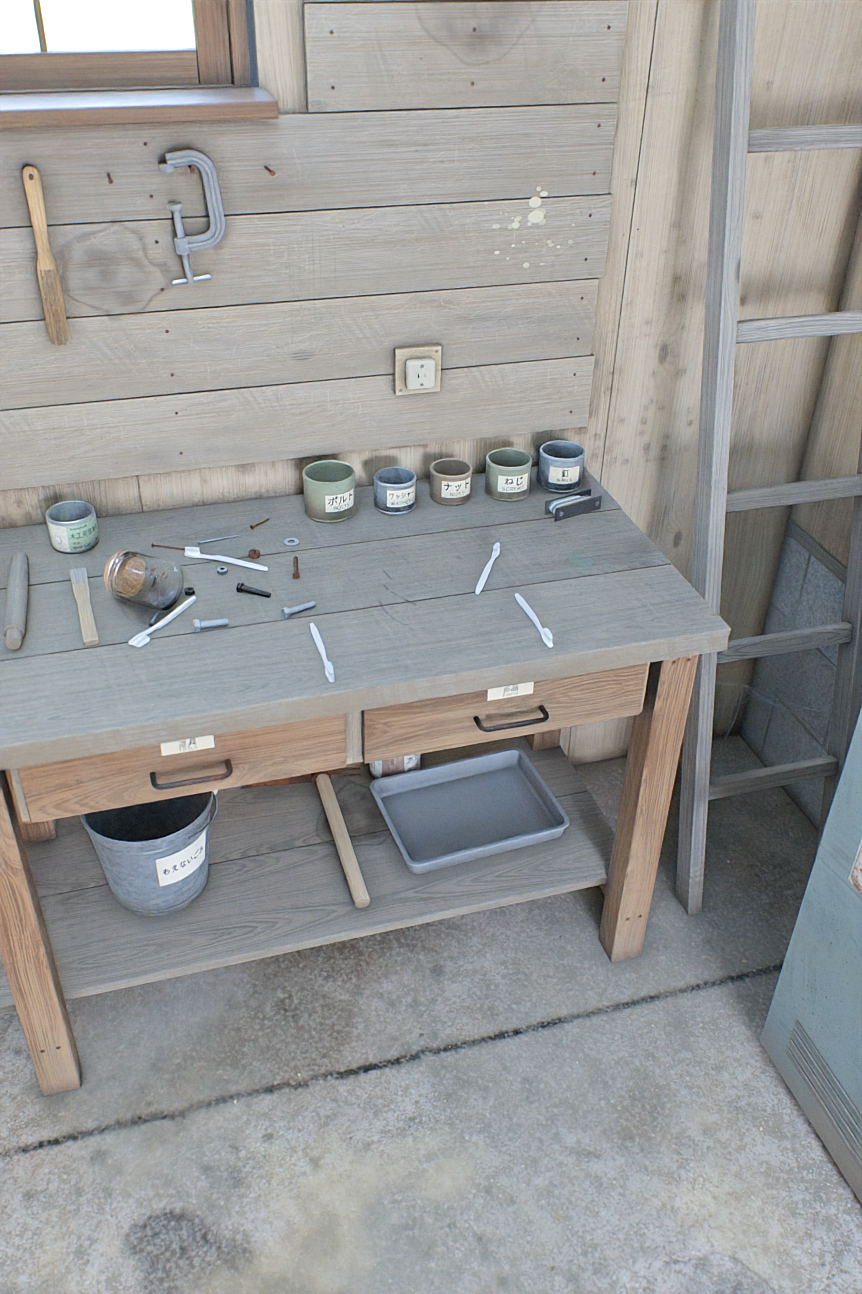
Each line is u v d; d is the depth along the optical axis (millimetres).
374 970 2225
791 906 2380
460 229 1902
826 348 2273
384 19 1691
